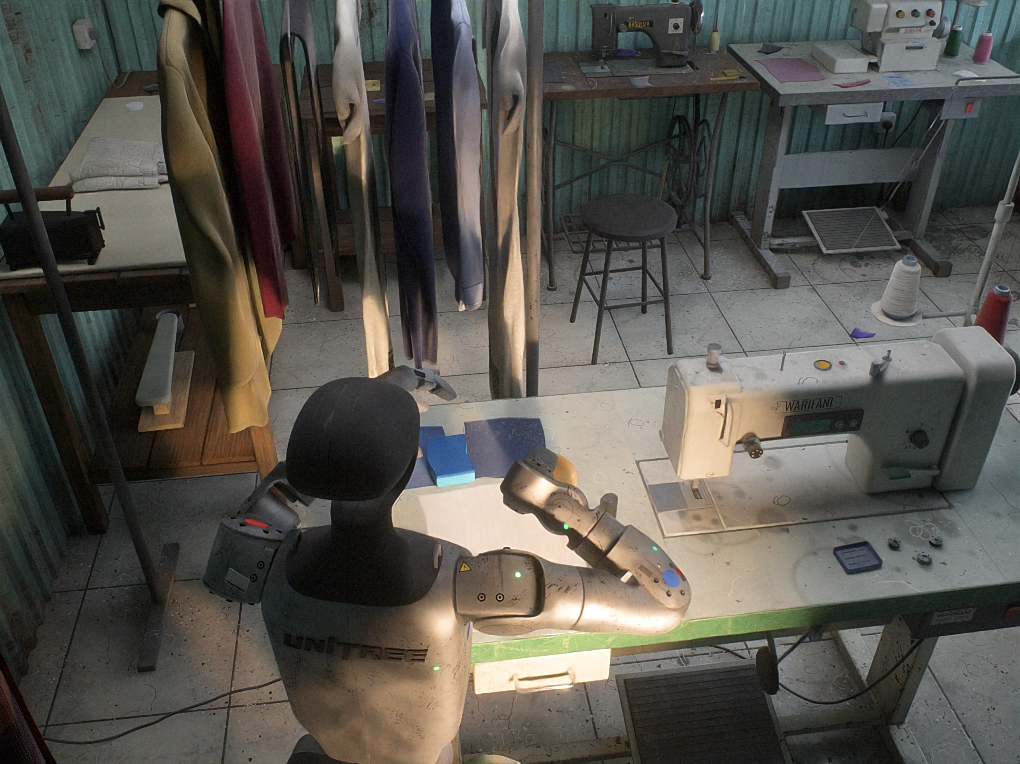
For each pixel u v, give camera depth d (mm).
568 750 1943
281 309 1688
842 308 3464
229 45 1443
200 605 2354
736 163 3875
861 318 3408
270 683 2160
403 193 1534
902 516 1513
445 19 1673
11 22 2407
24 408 2305
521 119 1511
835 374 1417
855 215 3798
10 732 256
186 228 1534
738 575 1416
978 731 2045
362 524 906
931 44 3242
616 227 2952
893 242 3692
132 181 2425
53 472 2483
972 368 1425
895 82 3204
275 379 3132
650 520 1512
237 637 2273
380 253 1924
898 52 3244
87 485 2451
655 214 3023
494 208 1847
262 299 1671
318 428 824
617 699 2125
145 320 3024
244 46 1563
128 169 2420
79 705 2118
